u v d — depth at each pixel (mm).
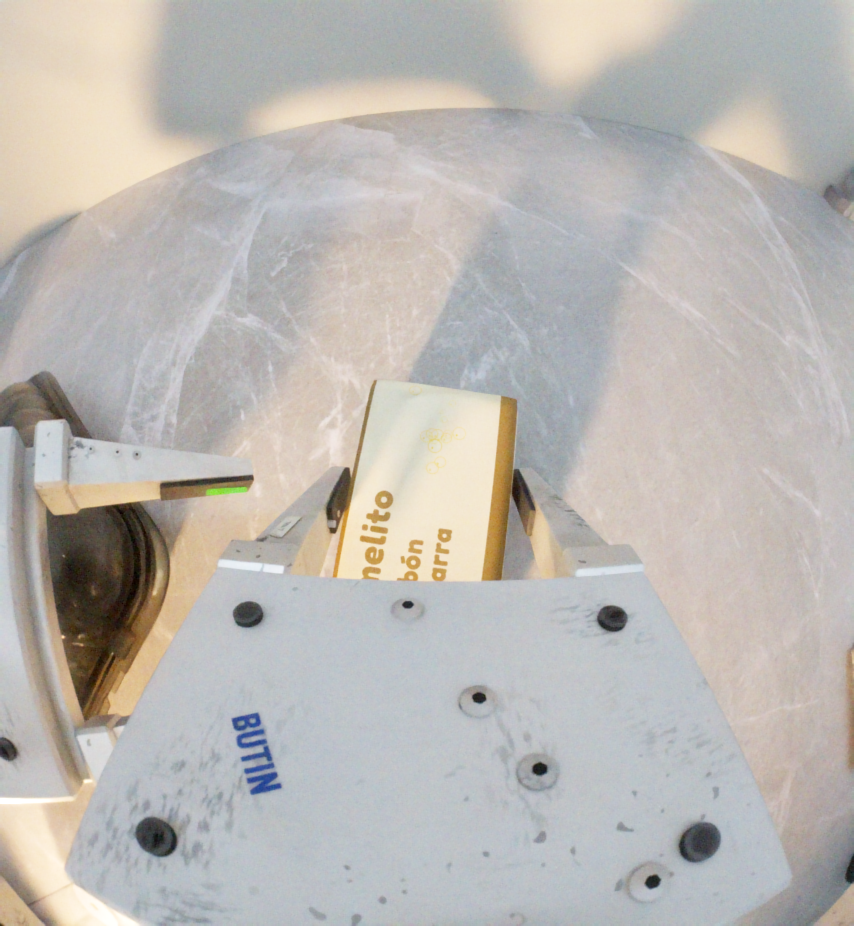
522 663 59
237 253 249
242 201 275
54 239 307
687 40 196
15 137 157
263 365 213
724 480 185
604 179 278
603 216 257
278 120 312
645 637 62
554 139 303
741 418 197
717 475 186
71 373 221
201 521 183
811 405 201
